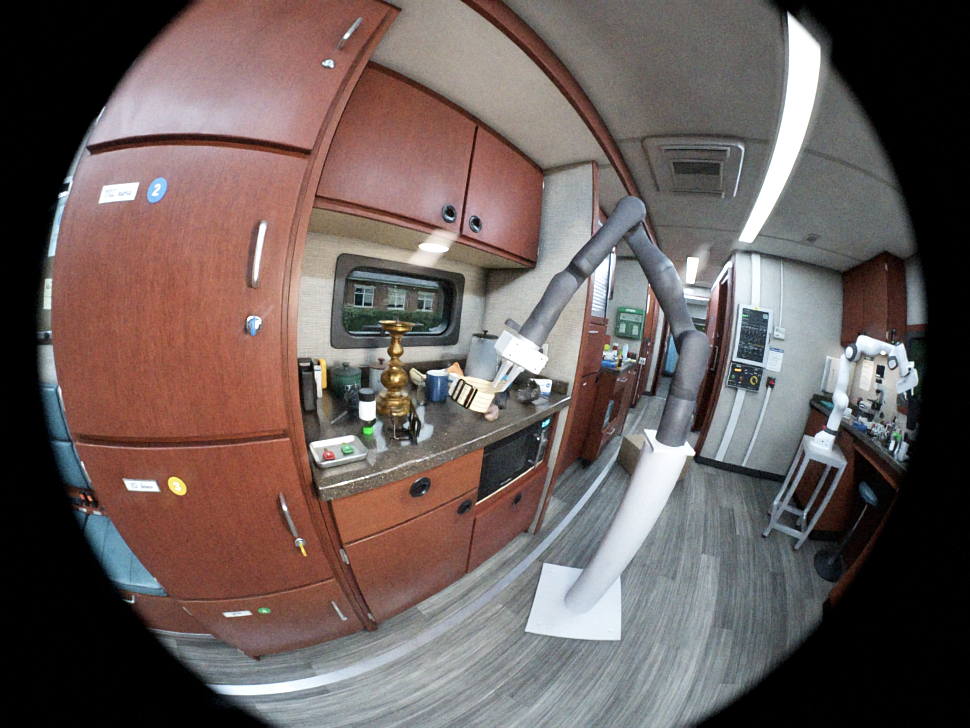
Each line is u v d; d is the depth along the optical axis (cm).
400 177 62.8
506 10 30.5
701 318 544.5
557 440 113.4
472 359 111.1
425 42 39.2
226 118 14.8
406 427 65.7
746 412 151.8
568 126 76.2
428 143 66.0
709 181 86.2
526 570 93.3
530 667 37.7
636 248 63.6
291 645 21.3
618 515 63.2
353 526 42.6
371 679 24.2
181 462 17.4
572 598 66.8
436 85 59.9
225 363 24.6
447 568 70.0
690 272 279.6
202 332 21.5
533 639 52.1
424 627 55.9
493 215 92.3
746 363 150.0
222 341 24.1
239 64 10.5
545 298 64.0
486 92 63.3
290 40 14.2
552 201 113.4
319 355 84.5
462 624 60.0
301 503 34.1
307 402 61.1
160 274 14.7
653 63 38.2
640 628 45.7
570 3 25.1
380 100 50.4
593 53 44.0
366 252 91.6
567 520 131.4
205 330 21.8
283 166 25.3
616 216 59.2
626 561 57.5
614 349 243.3
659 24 20.9
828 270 77.5
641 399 396.6
